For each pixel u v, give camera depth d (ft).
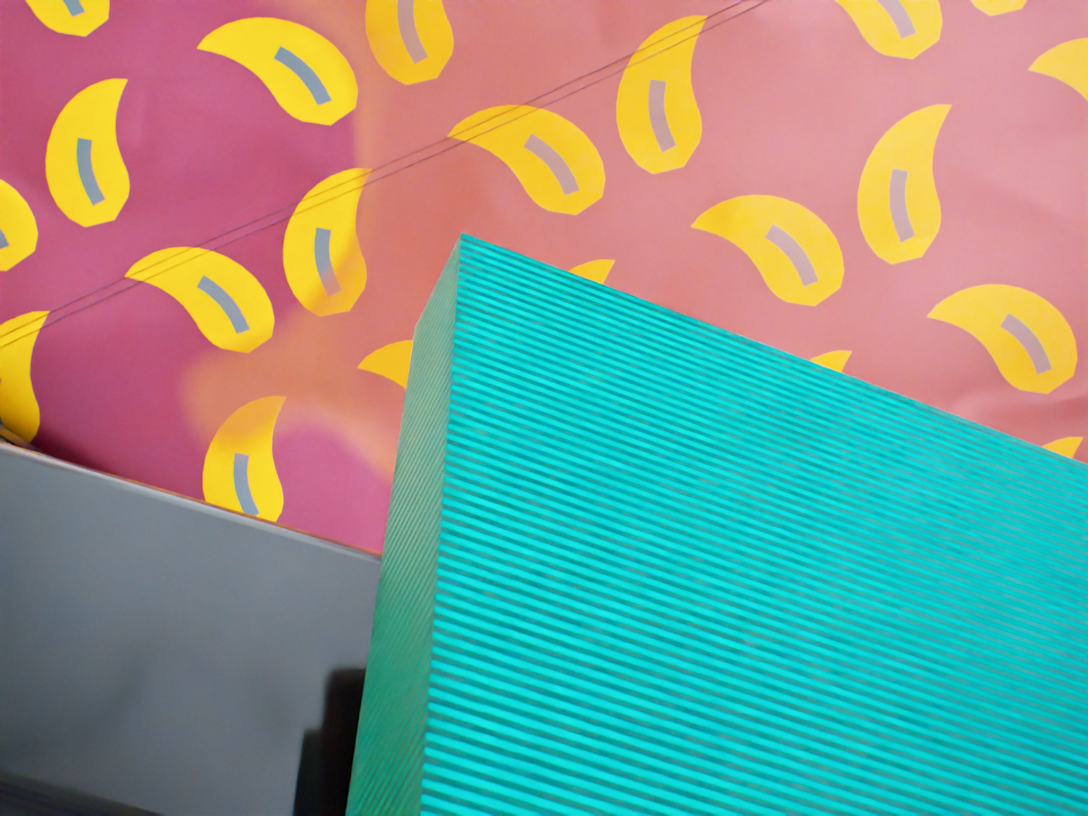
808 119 1.236
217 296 1.273
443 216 1.258
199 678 0.165
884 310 1.258
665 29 1.229
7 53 1.245
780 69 1.231
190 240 1.267
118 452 1.296
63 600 0.169
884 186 1.243
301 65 1.241
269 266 1.268
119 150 1.257
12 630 0.164
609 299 0.176
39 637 0.164
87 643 0.165
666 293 1.261
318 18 1.235
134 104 1.250
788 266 1.255
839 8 1.222
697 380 0.170
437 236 1.260
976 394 1.267
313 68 1.241
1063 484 0.182
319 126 1.249
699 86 1.235
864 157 1.240
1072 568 0.170
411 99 1.243
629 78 1.236
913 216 1.246
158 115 1.251
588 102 1.240
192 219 1.264
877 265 1.253
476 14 1.231
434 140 1.248
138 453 1.296
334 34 1.236
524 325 0.166
